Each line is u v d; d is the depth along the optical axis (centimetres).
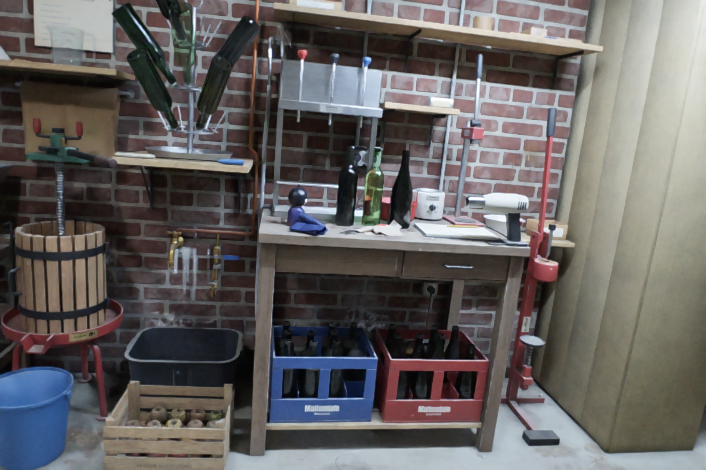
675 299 195.9
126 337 233.3
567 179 246.3
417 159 235.0
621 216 206.2
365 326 249.5
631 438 208.1
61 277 184.1
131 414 192.7
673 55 182.1
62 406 171.3
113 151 204.5
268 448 193.0
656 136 188.9
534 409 239.0
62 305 187.0
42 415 164.6
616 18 214.9
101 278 197.7
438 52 225.1
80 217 218.8
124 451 168.4
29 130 198.1
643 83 197.0
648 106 193.8
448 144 235.6
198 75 212.8
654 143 189.7
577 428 225.6
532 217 249.7
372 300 247.1
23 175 211.2
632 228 199.4
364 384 203.1
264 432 186.0
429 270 181.9
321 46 217.7
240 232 226.5
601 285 216.5
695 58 174.7
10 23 197.9
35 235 179.7
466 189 241.4
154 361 196.4
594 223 223.6
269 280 173.4
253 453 187.3
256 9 206.7
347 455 193.2
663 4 188.0
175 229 225.5
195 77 201.2
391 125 229.4
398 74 225.1
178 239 224.5
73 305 187.9
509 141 239.2
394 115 228.7
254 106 219.2
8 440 162.5
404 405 195.1
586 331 224.9
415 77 226.5
